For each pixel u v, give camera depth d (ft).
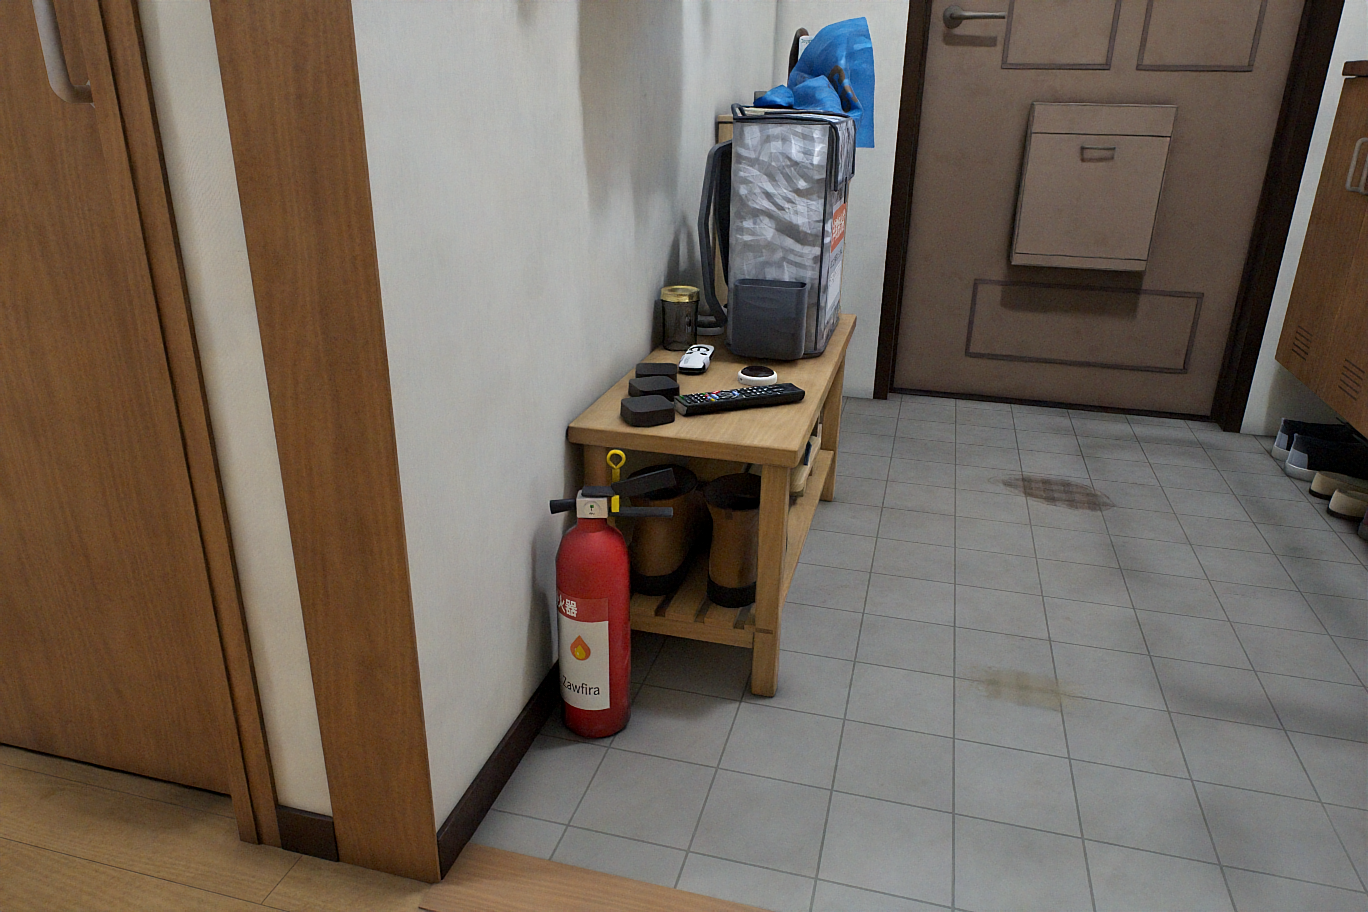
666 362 5.580
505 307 3.783
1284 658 5.290
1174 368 9.044
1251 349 8.473
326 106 2.697
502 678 4.159
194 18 2.731
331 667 3.458
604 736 4.565
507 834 3.976
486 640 3.953
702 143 6.501
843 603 5.780
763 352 5.511
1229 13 7.958
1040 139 8.369
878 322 9.259
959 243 9.158
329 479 3.160
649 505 4.785
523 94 3.731
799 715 4.751
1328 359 7.081
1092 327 9.108
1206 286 8.725
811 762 4.424
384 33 2.791
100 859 3.818
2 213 3.354
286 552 3.349
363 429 3.053
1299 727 4.719
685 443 4.427
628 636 4.484
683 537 5.080
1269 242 8.144
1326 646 5.410
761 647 4.790
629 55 4.875
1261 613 5.740
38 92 3.140
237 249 2.965
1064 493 7.390
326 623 3.389
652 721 4.690
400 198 2.968
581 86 4.298
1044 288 9.098
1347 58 7.554
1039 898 3.703
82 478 3.702
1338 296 7.030
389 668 3.385
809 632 5.469
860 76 7.029
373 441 3.059
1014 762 4.444
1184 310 8.844
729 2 6.807
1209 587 6.030
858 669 5.131
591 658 4.380
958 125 8.798
